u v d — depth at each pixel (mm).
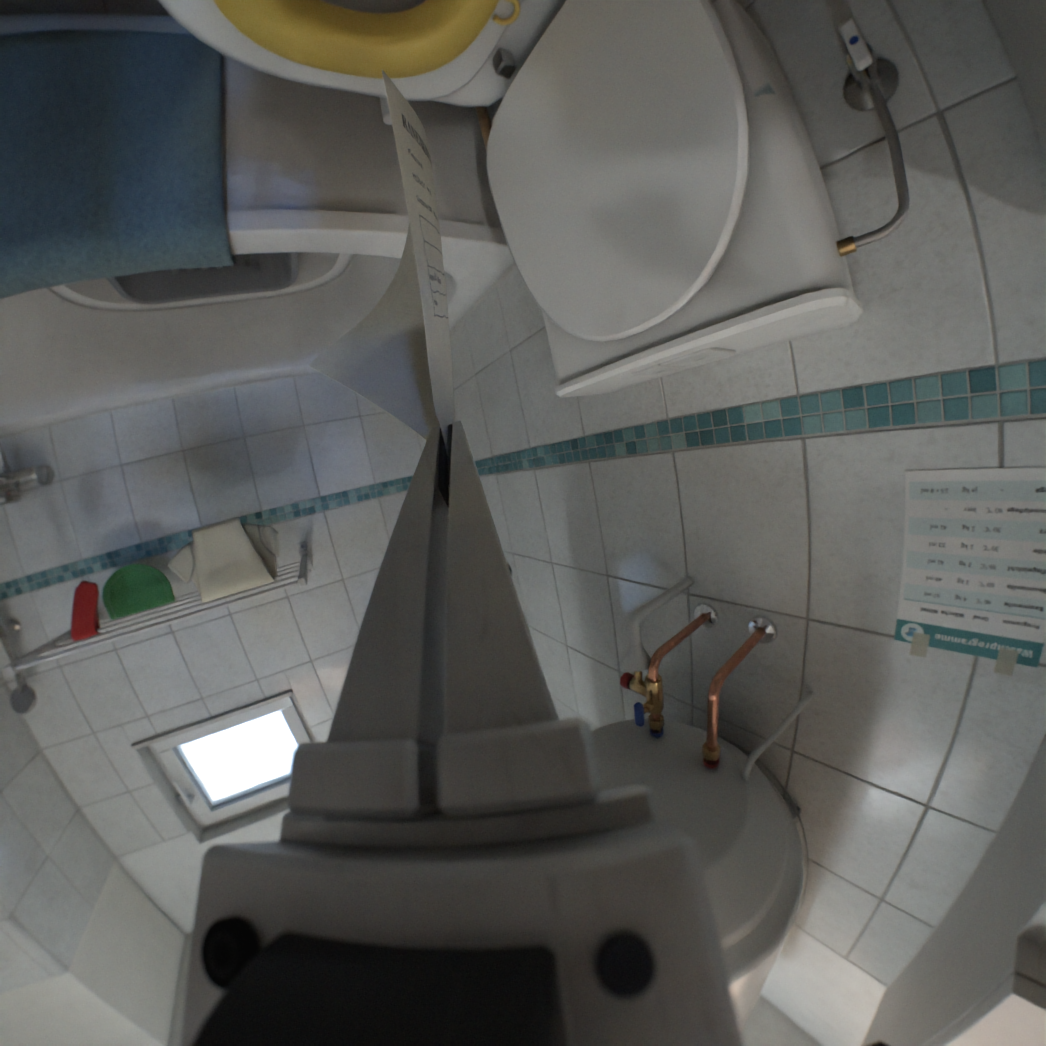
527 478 930
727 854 298
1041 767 169
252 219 416
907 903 288
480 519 87
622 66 243
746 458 446
